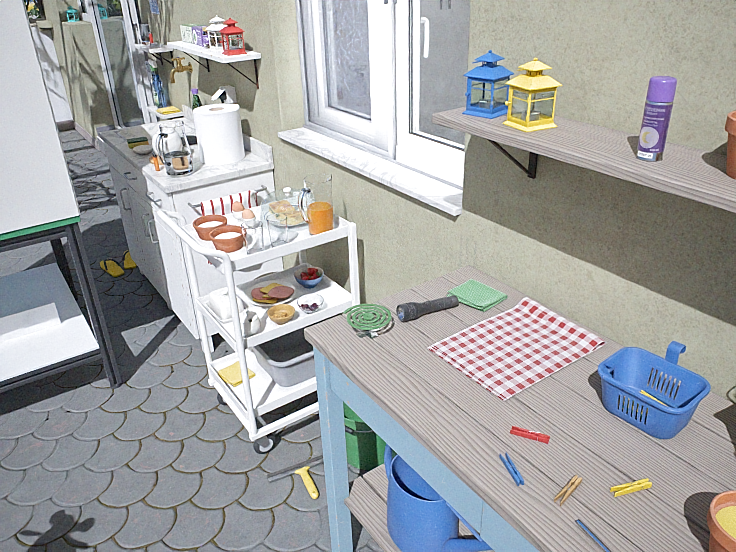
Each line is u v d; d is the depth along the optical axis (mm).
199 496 2147
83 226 4344
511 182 1554
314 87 2450
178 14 3155
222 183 2618
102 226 4333
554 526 975
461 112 1428
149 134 3379
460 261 1821
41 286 2827
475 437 1158
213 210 2567
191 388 2684
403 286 2124
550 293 1555
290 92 2512
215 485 2190
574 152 1132
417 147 2067
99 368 2835
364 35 2073
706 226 1164
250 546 1960
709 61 1071
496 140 1279
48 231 2293
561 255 1487
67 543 1987
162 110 3542
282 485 2181
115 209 4616
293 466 2249
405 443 1311
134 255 3498
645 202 1257
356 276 2214
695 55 1088
